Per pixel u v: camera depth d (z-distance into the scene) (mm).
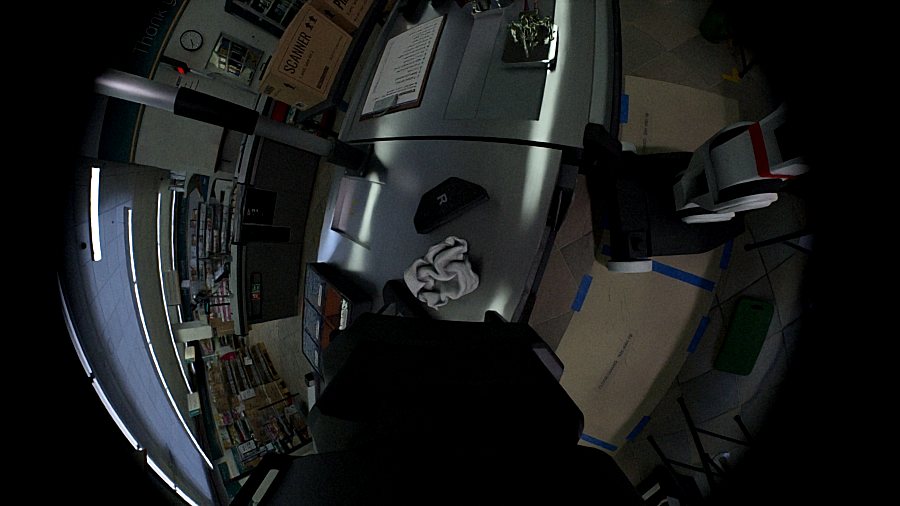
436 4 370
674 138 618
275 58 397
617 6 184
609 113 204
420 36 395
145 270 2618
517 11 266
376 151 452
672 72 563
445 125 351
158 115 1141
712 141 243
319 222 2291
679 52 510
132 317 1760
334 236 536
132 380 1250
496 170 299
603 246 842
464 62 331
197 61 1253
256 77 2007
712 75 429
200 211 5860
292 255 2460
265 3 1401
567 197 327
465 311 320
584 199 898
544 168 260
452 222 338
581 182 904
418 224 341
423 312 357
